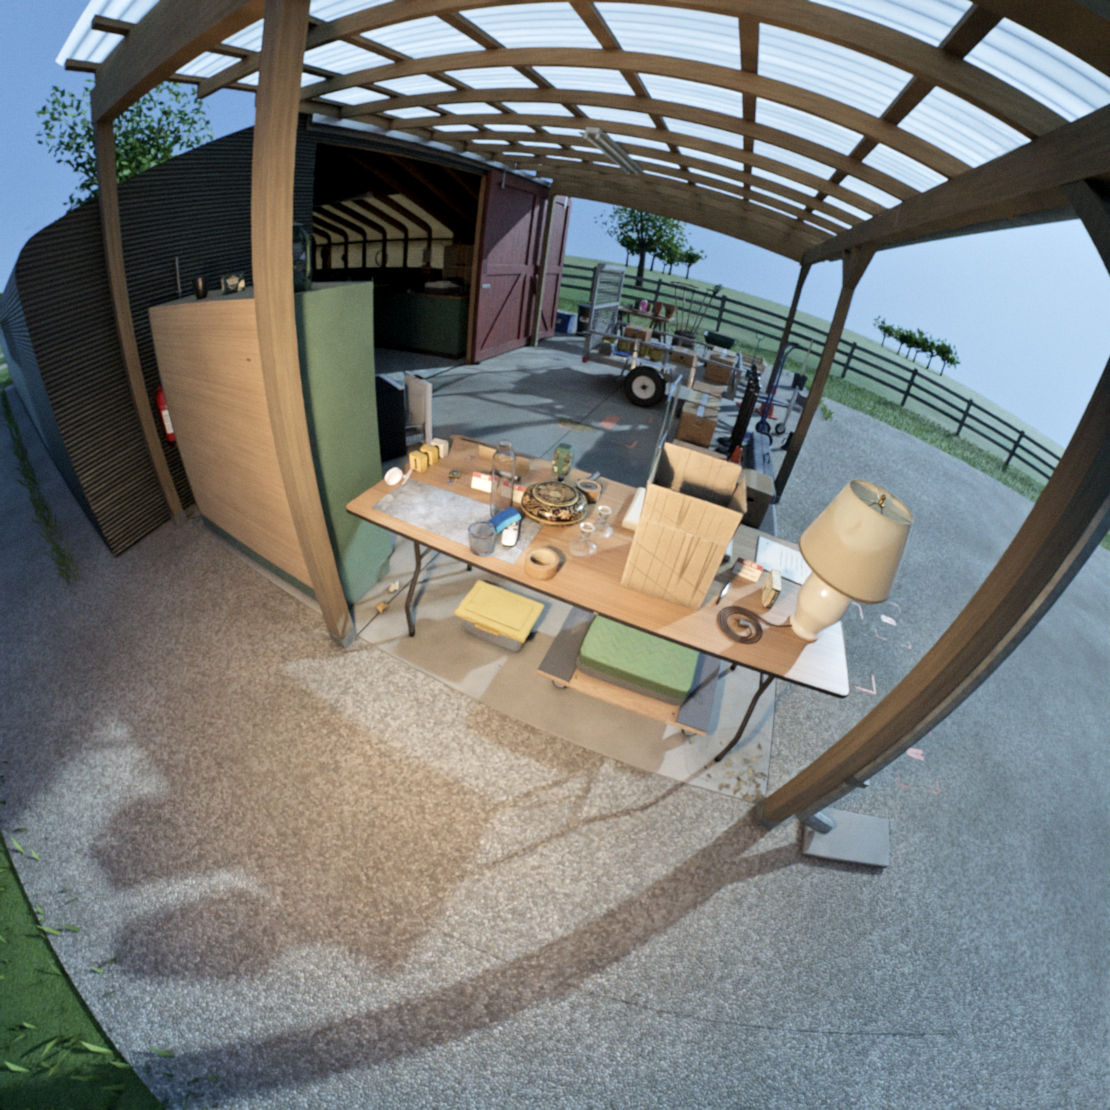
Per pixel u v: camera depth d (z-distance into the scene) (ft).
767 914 3.467
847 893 3.539
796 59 2.512
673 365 16.944
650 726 5.672
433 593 7.176
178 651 5.061
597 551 4.777
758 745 5.488
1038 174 1.357
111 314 4.466
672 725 5.363
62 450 5.238
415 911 3.285
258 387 4.332
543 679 6.126
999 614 1.989
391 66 4.186
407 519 4.759
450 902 3.452
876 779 4.933
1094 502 1.324
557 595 4.153
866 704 6.140
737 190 9.350
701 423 11.089
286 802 3.904
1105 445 1.160
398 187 15.702
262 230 2.574
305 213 7.614
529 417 13.800
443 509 5.003
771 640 3.983
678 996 2.718
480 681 5.941
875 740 3.018
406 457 10.768
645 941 3.279
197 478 6.532
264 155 2.136
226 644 5.451
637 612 4.105
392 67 4.197
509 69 4.734
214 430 5.325
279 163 2.267
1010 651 2.020
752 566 4.677
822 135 4.251
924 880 3.440
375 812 4.133
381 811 4.162
